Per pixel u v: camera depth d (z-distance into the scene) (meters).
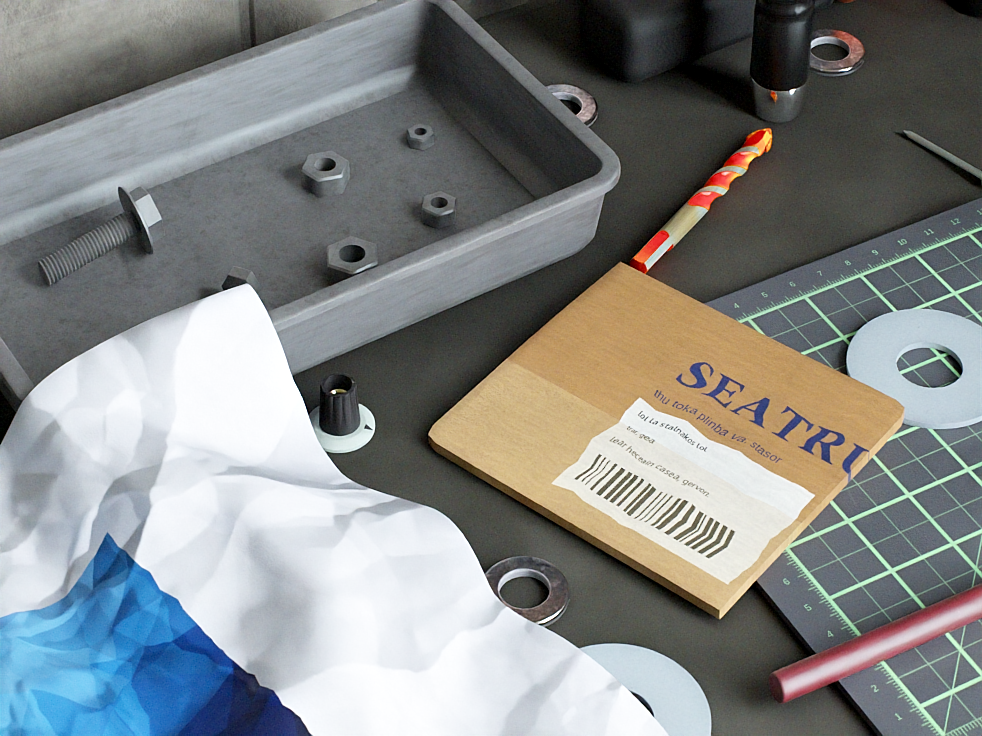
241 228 0.983
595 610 0.838
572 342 0.927
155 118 0.999
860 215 0.994
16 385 0.867
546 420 0.897
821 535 0.858
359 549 0.822
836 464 0.876
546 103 0.988
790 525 0.855
